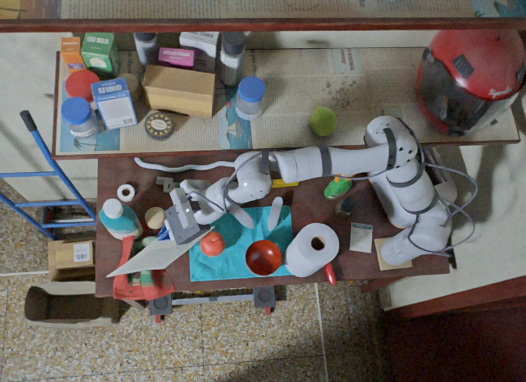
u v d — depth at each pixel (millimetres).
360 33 1236
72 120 1045
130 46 1215
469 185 1567
